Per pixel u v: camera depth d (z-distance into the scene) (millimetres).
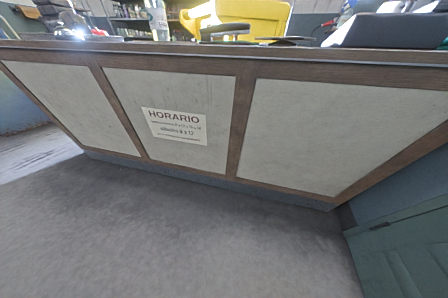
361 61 346
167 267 655
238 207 908
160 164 1012
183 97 571
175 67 487
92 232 768
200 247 723
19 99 1517
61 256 679
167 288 599
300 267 667
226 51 404
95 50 504
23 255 679
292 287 610
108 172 1127
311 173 693
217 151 757
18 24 2196
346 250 728
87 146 1109
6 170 1119
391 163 536
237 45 388
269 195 935
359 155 554
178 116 650
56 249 701
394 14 304
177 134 741
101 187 1009
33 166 1162
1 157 1241
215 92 521
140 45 452
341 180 674
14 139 1472
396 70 351
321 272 654
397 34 322
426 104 388
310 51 357
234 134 633
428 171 505
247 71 438
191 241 744
